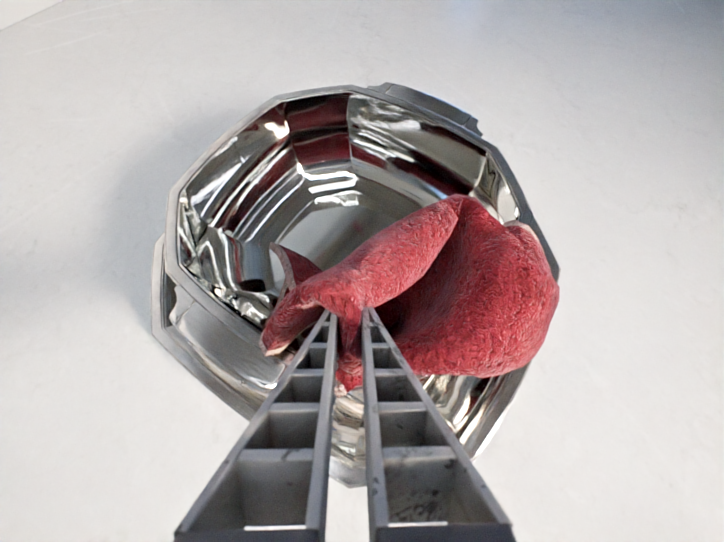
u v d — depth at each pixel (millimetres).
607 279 246
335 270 127
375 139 242
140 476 197
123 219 274
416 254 139
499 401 193
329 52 362
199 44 371
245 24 386
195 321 155
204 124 318
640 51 357
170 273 166
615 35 369
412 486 68
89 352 228
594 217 269
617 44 362
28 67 358
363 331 108
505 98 328
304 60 357
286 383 84
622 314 234
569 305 238
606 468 195
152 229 269
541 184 283
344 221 248
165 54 364
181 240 177
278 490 67
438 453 66
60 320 238
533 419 207
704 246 256
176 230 177
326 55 360
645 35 368
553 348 225
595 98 327
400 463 65
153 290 225
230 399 195
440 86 337
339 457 184
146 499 192
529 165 292
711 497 189
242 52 364
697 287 242
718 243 257
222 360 147
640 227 264
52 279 251
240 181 226
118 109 329
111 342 230
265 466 64
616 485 192
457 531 53
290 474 65
